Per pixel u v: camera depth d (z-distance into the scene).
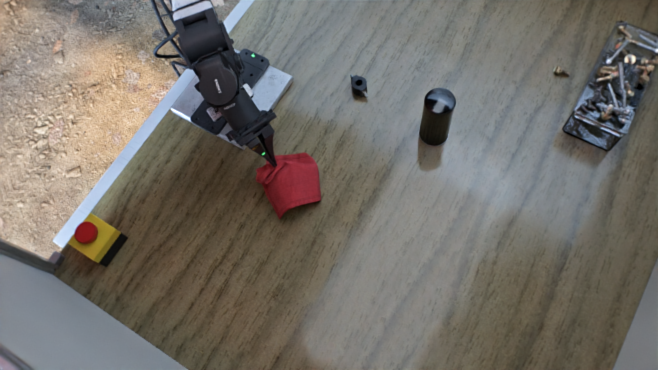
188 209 1.046
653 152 1.007
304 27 1.186
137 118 2.035
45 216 1.915
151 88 2.081
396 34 1.158
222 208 1.041
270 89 1.112
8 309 0.562
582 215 0.973
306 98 1.117
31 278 0.833
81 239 0.956
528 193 0.998
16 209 1.935
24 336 0.503
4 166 2.010
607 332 0.894
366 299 0.951
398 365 0.905
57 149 2.016
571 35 1.120
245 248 1.006
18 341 0.476
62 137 2.033
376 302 0.947
